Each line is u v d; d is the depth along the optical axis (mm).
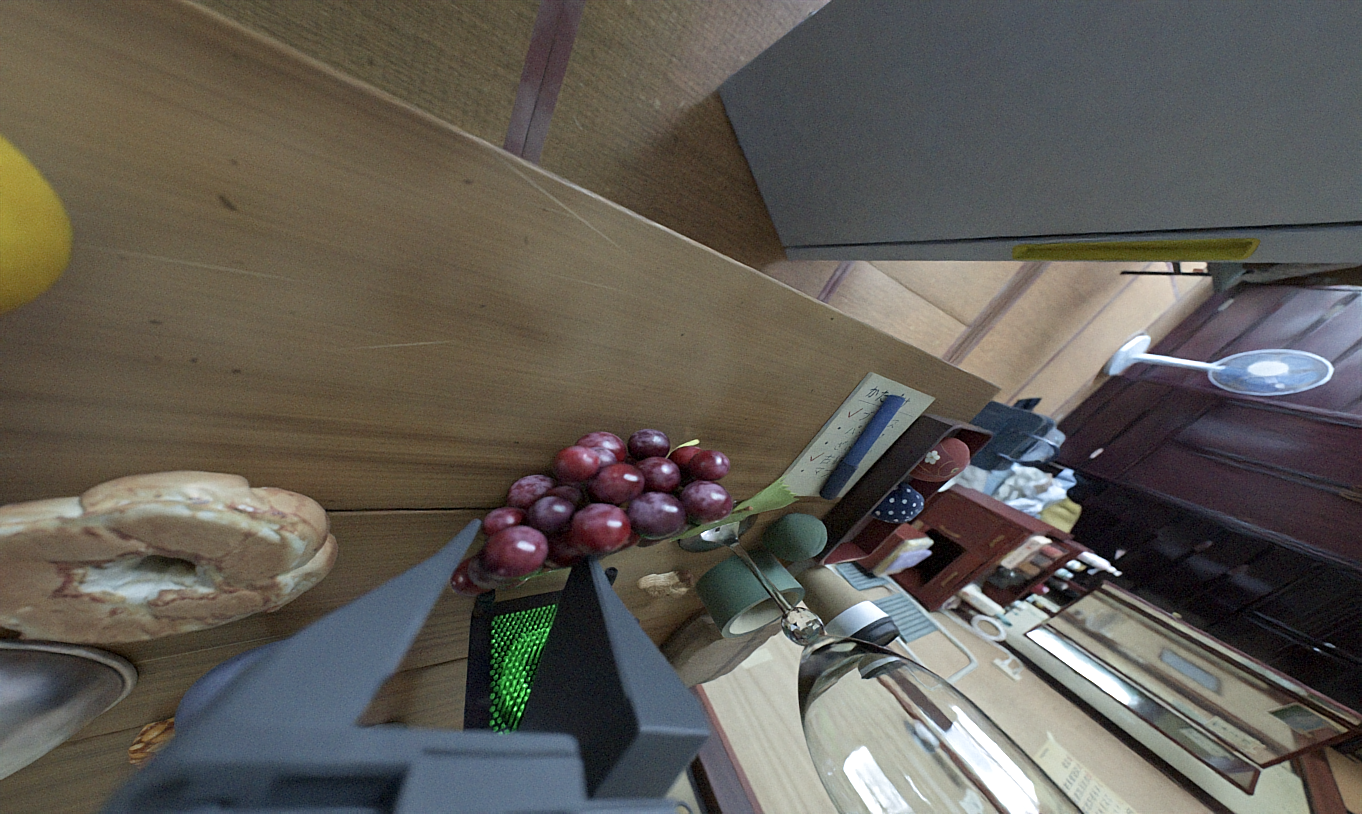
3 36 70
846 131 541
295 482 141
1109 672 1547
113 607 116
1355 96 257
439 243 115
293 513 127
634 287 148
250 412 122
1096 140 364
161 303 99
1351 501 1752
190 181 89
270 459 132
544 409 165
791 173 682
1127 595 1480
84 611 113
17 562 99
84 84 76
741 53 644
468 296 126
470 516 185
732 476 255
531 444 173
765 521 317
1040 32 334
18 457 106
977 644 1750
